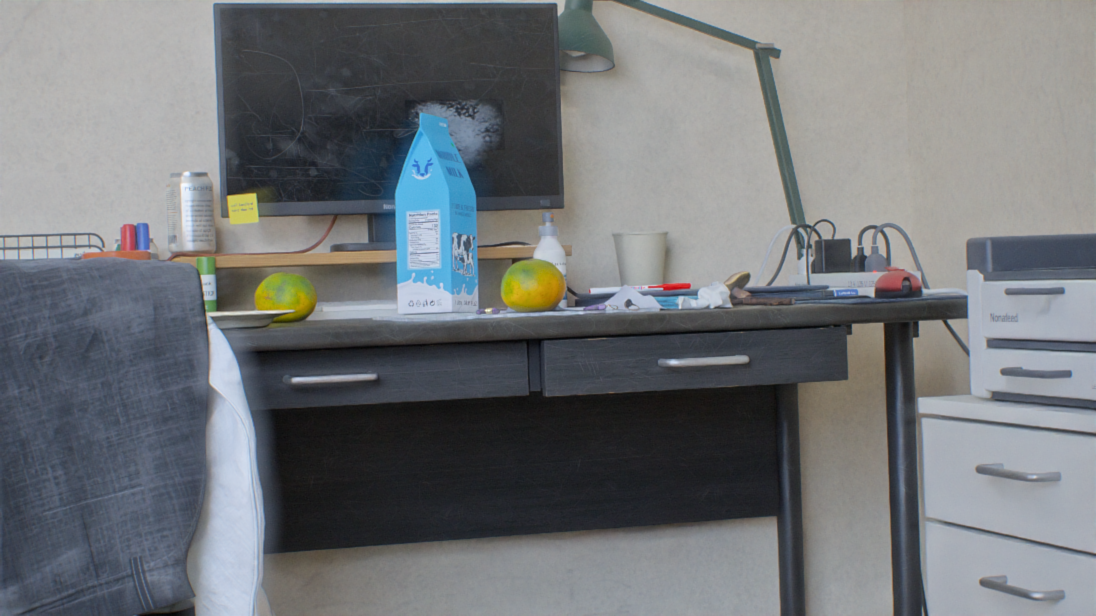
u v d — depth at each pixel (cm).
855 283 296.3
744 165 328.8
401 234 270.0
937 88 327.0
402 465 302.5
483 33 297.5
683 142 325.7
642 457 313.5
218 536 195.6
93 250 288.5
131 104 300.4
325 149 291.8
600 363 247.0
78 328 190.4
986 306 233.4
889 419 282.6
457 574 315.2
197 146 303.2
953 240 323.9
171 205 292.1
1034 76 298.7
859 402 334.9
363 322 248.7
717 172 327.4
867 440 335.4
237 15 288.3
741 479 318.3
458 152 296.8
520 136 299.2
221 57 287.8
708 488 316.7
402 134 294.6
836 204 333.5
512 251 289.4
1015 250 234.4
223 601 195.6
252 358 239.2
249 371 239.1
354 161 292.9
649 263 312.9
